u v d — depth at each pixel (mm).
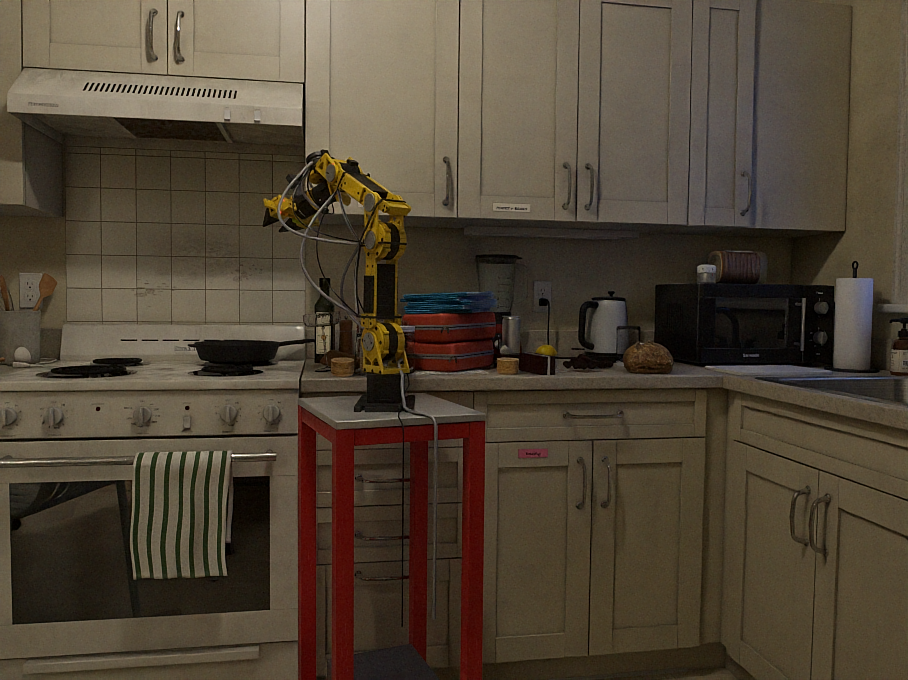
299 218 1903
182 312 2474
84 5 2087
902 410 1479
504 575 2093
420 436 1553
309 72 2198
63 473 1817
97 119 2159
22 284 2383
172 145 2442
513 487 2085
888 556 1553
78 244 2406
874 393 2093
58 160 2351
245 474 1895
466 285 2647
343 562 1497
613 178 2390
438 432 1569
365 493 2004
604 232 2603
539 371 2101
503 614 2099
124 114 2002
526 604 2109
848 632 1671
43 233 2392
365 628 2030
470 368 2155
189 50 2136
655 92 2401
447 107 2276
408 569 2035
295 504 1921
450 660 2069
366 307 1699
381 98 2247
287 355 2476
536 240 2685
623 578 2158
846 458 1681
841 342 2309
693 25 2405
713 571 2222
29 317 2228
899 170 2299
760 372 2148
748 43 2442
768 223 2512
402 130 2263
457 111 2282
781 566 1919
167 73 2135
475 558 1616
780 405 1914
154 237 2447
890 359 2333
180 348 2420
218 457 1817
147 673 1886
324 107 2211
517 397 2066
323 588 1996
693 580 2190
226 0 2154
